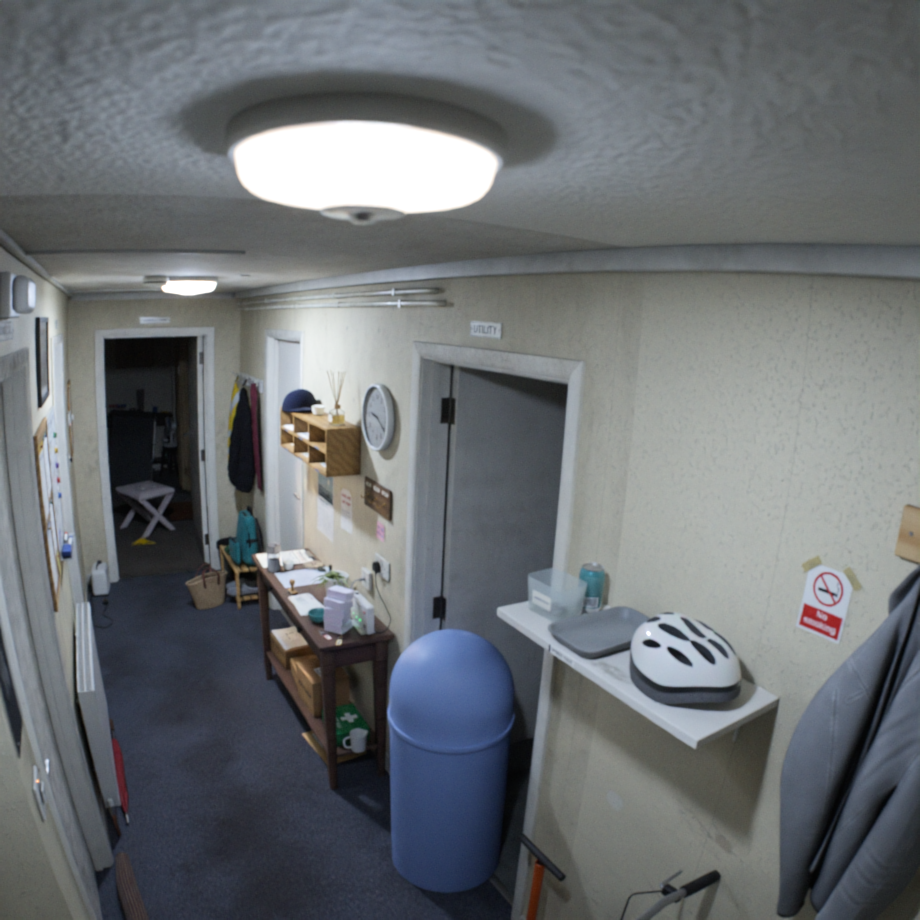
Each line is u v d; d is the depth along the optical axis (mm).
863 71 339
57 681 2008
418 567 2658
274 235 1496
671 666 1213
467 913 2257
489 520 2709
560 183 837
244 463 4875
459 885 2355
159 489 6235
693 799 1453
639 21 337
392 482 2774
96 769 2359
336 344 3233
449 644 2267
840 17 278
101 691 2866
